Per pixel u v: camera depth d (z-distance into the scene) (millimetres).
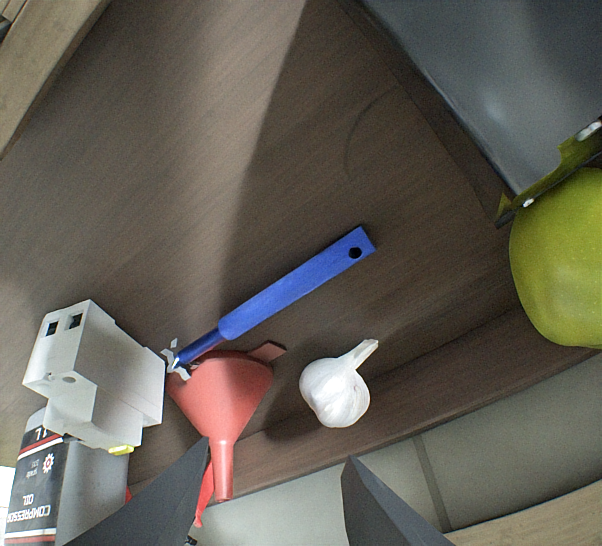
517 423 267
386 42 78
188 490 75
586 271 146
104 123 138
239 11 117
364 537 84
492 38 63
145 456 429
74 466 244
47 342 197
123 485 265
